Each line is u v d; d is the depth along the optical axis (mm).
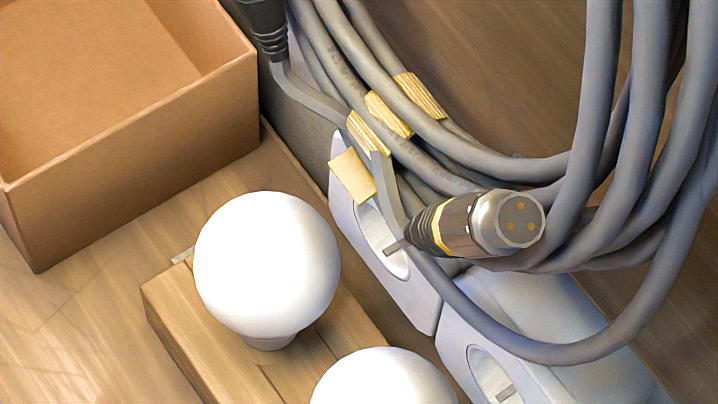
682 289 481
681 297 484
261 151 832
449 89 559
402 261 658
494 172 442
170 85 845
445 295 548
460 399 768
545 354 491
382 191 475
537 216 387
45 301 784
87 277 791
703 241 452
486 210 390
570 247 394
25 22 861
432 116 480
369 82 481
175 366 770
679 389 523
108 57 852
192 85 734
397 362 623
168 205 814
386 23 579
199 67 845
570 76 471
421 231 433
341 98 495
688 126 318
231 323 657
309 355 728
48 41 856
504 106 525
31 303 783
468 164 454
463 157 455
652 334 518
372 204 628
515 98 514
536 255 404
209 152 800
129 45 857
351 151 510
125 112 836
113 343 774
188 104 743
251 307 645
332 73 487
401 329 785
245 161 829
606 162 368
